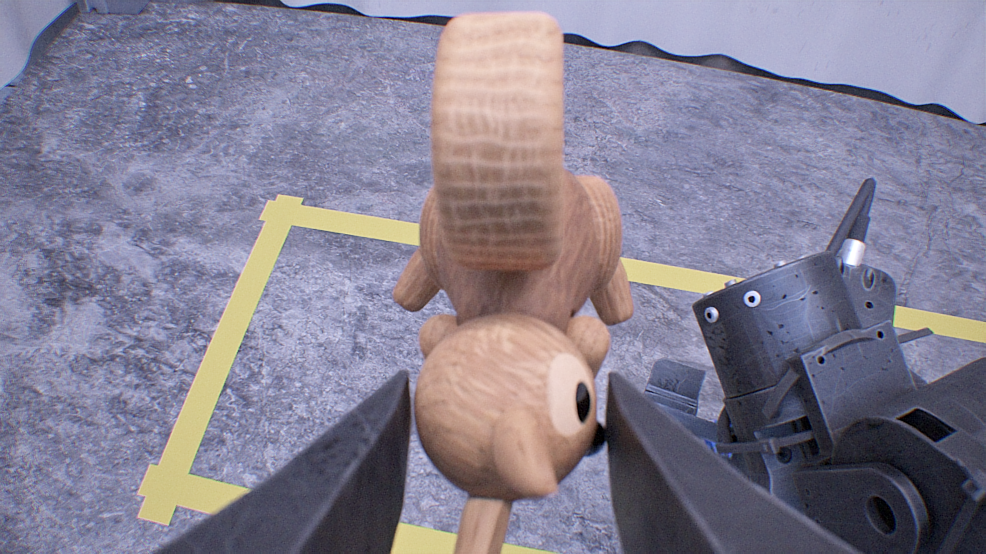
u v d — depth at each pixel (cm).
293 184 64.0
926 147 73.1
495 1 77.9
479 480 11.2
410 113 70.4
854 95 81.0
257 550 7.5
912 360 56.7
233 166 64.9
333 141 67.5
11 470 46.5
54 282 56.2
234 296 56.5
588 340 13.9
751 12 74.5
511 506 11.8
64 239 58.9
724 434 30.9
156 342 53.6
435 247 15.7
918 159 71.8
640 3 76.2
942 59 72.7
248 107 69.8
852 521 22.9
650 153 69.0
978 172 71.5
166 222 60.6
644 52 81.9
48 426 48.8
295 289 57.3
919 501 20.2
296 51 75.5
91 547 44.0
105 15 78.8
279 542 7.7
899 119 75.6
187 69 73.1
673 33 77.2
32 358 51.9
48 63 73.2
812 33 73.8
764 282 27.7
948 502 19.5
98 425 49.2
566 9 77.5
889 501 21.0
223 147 66.3
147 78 72.0
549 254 11.1
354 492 9.3
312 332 55.1
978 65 72.5
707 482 8.9
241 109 69.6
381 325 55.8
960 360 57.0
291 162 65.6
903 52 73.8
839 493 23.2
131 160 64.8
